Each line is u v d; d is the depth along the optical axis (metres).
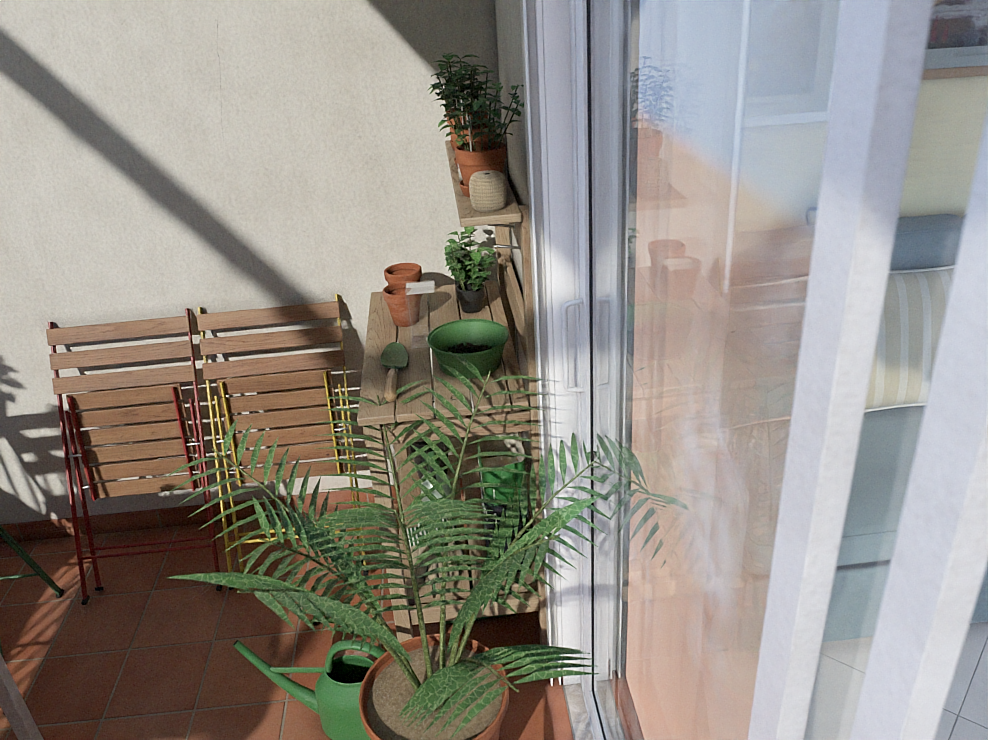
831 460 0.606
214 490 2.859
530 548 1.388
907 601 0.565
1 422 2.664
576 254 1.575
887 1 0.459
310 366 2.532
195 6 2.143
